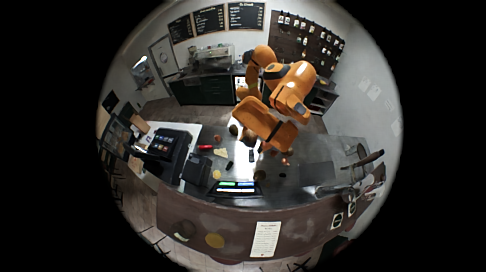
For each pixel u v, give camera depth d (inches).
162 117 76.73
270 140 9.72
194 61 53.90
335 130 62.34
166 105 88.71
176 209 8.63
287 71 8.37
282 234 7.55
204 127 29.14
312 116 84.16
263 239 7.12
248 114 8.92
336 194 10.35
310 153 24.92
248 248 6.00
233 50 52.65
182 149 20.93
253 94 28.16
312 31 30.17
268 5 22.50
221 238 6.74
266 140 9.67
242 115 8.90
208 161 19.84
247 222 9.25
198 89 67.91
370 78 17.45
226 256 4.39
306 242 5.37
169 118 75.98
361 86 28.16
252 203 17.33
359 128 34.89
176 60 57.56
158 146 17.88
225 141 26.63
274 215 9.91
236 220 9.38
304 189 18.77
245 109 8.78
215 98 76.47
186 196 10.73
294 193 18.42
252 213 10.22
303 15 23.15
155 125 28.62
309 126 76.12
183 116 77.69
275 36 44.75
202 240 6.01
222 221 9.05
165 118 75.91
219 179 20.37
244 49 57.45
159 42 33.96
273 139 9.72
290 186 19.61
